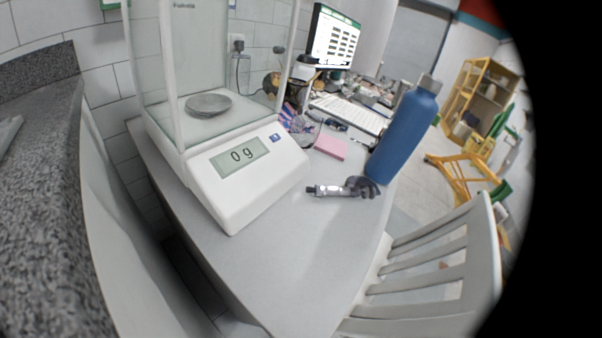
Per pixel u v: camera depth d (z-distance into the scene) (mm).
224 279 177
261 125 306
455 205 1071
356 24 682
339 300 154
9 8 125
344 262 192
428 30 2804
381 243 489
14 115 143
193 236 217
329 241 217
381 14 1443
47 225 55
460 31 2106
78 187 101
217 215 209
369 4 1094
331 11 543
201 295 685
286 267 191
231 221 209
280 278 180
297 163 289
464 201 1098
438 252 251
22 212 55
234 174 241
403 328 163
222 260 195
